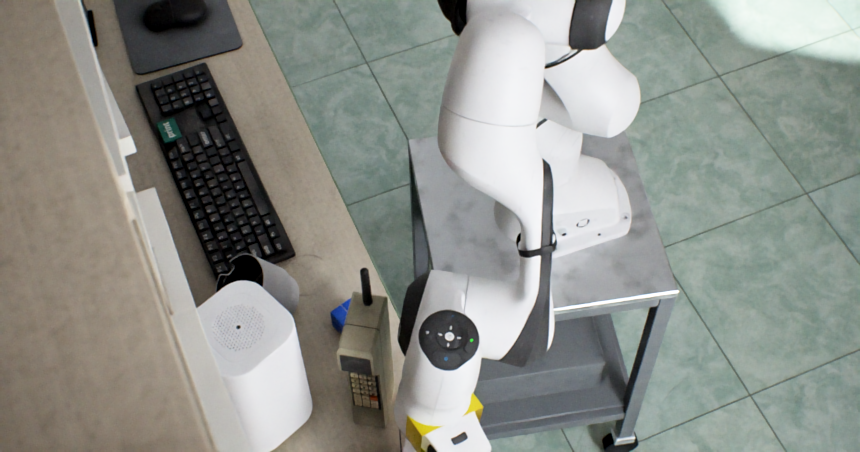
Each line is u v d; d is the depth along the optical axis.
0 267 0.598
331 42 3.038
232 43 2.021
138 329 0.577
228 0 2.084
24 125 0.649
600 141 2.020
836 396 2.465
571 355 2.166
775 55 2.997
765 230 2.699
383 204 2.751
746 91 2.931
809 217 2.718
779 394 2.469
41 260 0.600
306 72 2.982
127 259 0.599
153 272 0.765
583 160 1.873
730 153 2.824
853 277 2.627
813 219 2.715
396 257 2.669
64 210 0.617
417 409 1.366
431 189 1.967
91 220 0.613
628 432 2.303
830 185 2.768
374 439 1.615
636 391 2.146
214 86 1.957
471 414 1.407
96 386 0.560
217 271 1.747
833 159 2.810
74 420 0.550
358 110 2.910
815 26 3.051
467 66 1.263
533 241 1.346
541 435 2.423
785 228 2.702
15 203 0.620
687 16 3.075
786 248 2.671
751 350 2.527
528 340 1.374
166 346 0.571
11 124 0.650
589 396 2.230
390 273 2.645
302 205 1.835
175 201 1.842
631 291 1.853
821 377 2.490
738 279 2.627
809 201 2.743
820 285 2.616
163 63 1.997
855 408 2.449
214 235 1.791
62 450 0.542
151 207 1.131
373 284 1.753
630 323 2.567
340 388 1.658
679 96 2.924
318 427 1.626
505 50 1.246
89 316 0.581
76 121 0.650
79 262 0.599
